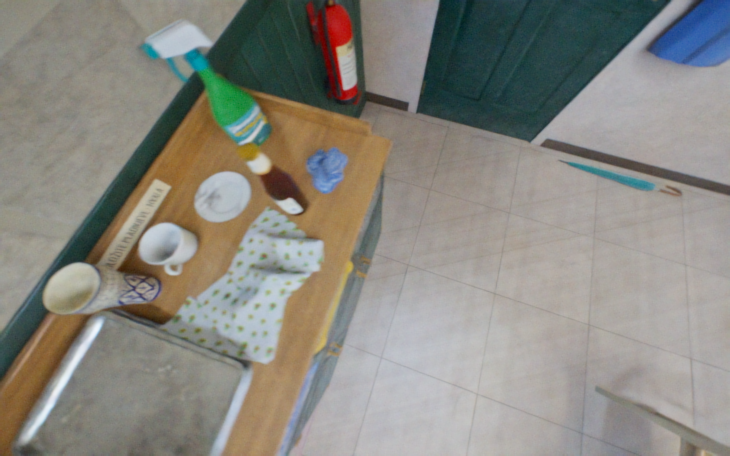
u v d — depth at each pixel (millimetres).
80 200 433
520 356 1352
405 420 1266
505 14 1123
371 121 1852
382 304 1443
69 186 414
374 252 1395
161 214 559
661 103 1253
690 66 1078
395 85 1691
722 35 899
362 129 594
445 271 1500
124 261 513
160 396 425
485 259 1521
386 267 1510
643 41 1051
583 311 1422
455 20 1208
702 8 878
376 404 1289
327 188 558
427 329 1399
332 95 1189
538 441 1233
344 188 575
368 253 1052
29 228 385
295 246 502
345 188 575
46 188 389
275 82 832
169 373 436
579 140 1620
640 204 1624
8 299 386
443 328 1400
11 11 312
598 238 1555
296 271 507
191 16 516
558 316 1414
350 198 567
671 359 1341
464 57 1364
